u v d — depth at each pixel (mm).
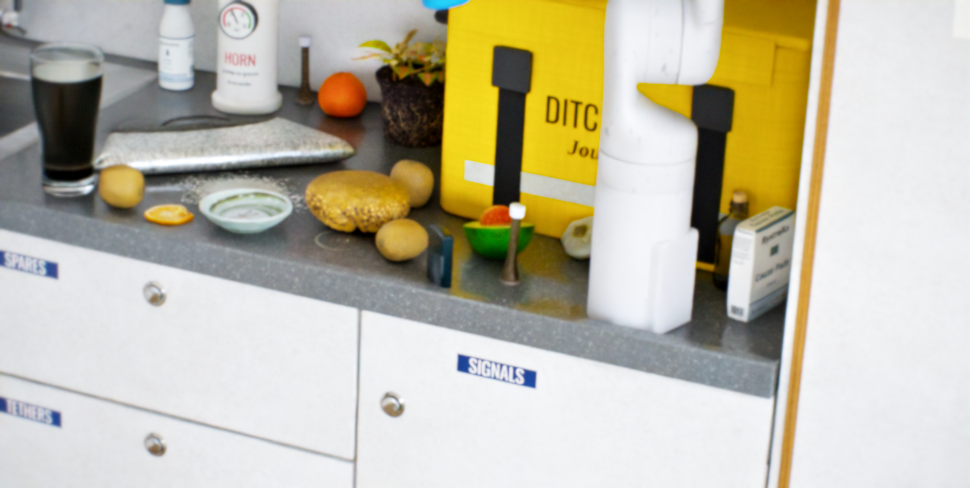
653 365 2281
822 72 2130
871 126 2130
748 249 2335
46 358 2591
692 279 2341
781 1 2476
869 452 2233
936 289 2155
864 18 2101
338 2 2915
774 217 2364
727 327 2348
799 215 2186
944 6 2068
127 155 2645
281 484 2517
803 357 2226
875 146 2135
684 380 2273
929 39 2083
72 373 2583
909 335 2179
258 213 2547
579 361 2326
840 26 2112
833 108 2139
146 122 2831
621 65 2223
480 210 2571
